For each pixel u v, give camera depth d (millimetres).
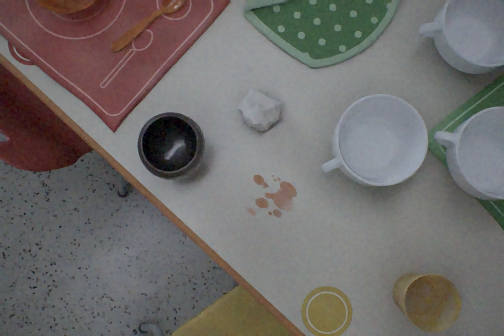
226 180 797
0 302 1275
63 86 807
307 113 805
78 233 1288
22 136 896
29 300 1275
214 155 800
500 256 785
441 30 737
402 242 787
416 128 737
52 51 813
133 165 799
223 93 808
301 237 789
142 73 809
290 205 793
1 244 1287
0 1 820
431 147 797
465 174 710
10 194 1297
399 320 778
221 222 791
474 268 784
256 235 789
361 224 790
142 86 808
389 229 789
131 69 810
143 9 818
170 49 812
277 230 790
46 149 910
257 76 810
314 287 782
